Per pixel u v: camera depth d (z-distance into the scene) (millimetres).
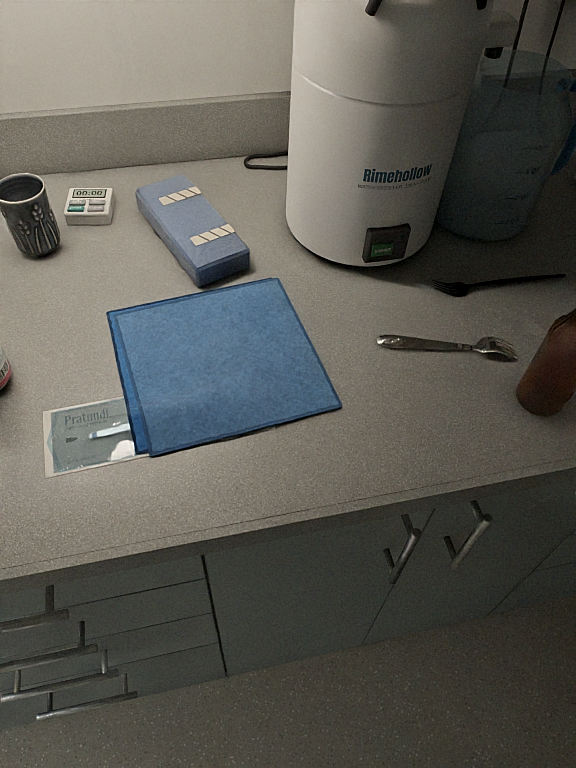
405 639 1440
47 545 614
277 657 1243
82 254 877
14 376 741
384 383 755
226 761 1278
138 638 933
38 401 720
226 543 642
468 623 1468
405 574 978
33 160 964
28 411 711
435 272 881
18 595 701
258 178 1004
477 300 850
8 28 828
